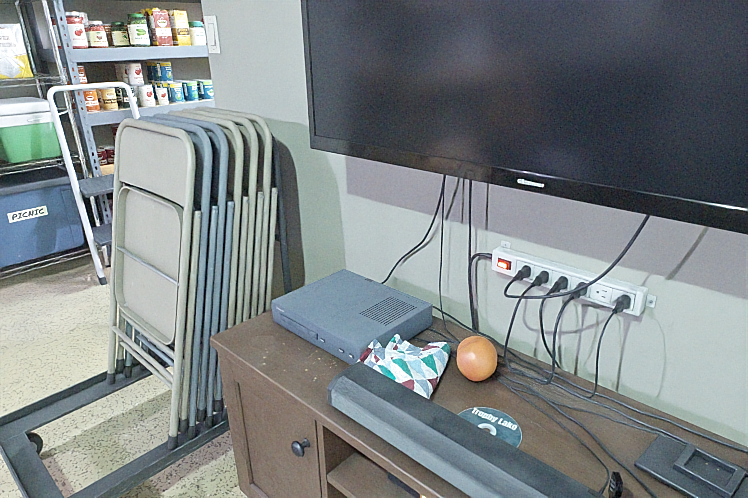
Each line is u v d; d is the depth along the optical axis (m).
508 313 1.204
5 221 2.528
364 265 1.511
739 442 0.934
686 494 0.758
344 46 1.039
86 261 2.986
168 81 3.018
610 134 0.737
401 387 0.911
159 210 1.423
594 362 1.088
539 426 0.903
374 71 1.004
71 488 1.476
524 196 1.085
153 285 1.482
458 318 1.317
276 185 1.479
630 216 0.948
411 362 0.981
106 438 1.659
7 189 2.475
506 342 1.030
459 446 0.779
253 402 1.167
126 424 1.718
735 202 0.657
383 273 1.464
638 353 1.016
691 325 0.931
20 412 1.559
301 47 1.421
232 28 1.611
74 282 2.730
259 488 1.296
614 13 0.688
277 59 1.506
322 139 1.165
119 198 1.550
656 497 0.756
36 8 2.742
